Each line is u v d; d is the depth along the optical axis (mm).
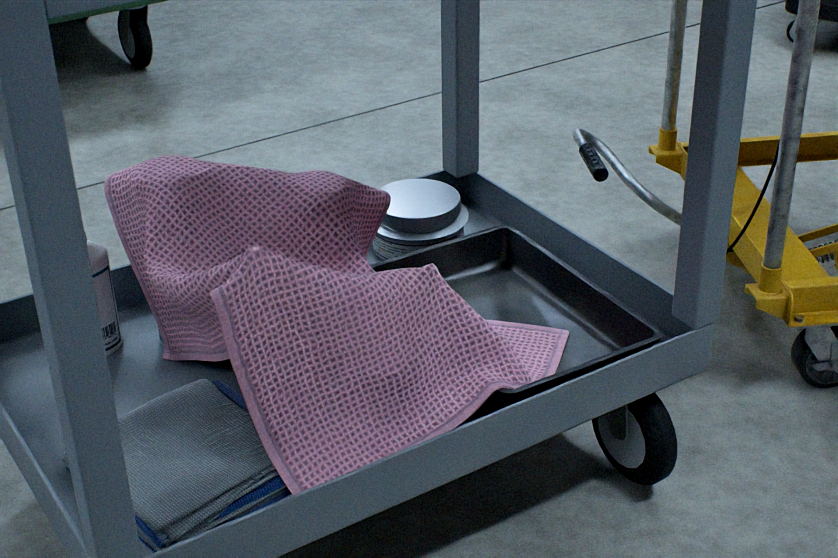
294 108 2313
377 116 2273
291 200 1265
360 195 1316
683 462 1412
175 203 1231
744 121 2221
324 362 1142
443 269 1454
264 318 1096
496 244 1481
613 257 1398
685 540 1303
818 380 1518
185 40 2640
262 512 1045
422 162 2102
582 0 2814
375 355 1163
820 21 2514
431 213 1464
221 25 2718
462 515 1343
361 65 2495
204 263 1214
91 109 2328
